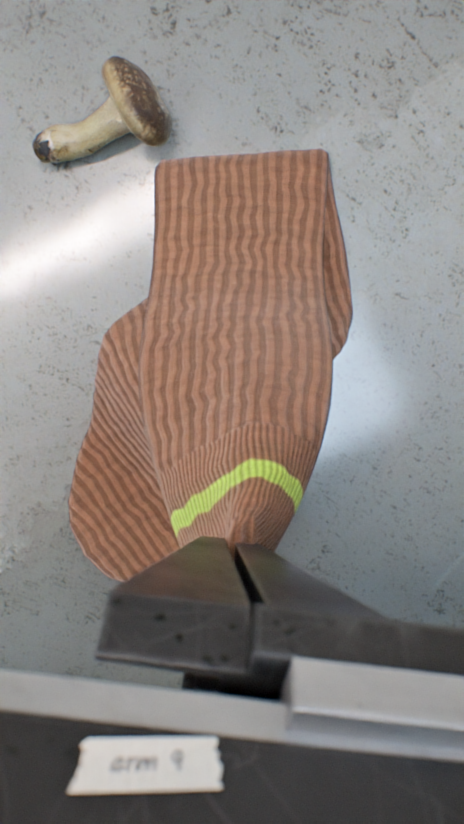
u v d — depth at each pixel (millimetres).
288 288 274
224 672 80
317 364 235
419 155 292
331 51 286
